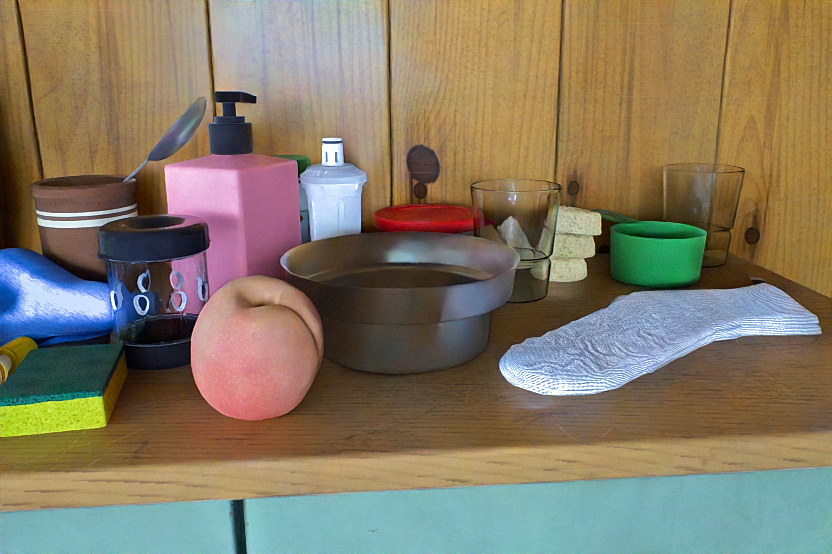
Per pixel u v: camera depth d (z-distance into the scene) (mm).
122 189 655
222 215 556
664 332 517
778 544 431
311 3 741
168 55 742
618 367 455
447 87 774
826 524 431
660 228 739
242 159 569
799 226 851
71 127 752
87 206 637
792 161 830
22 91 738
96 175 709
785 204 842
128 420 420
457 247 586
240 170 544
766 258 858
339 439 396
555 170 816
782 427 406
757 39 790
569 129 798
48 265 621
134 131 758
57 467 369
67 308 565
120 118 753
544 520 413
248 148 579
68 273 618
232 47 745
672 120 805
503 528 412
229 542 399
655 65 788
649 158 814
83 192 631
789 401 438
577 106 792
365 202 799
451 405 436
